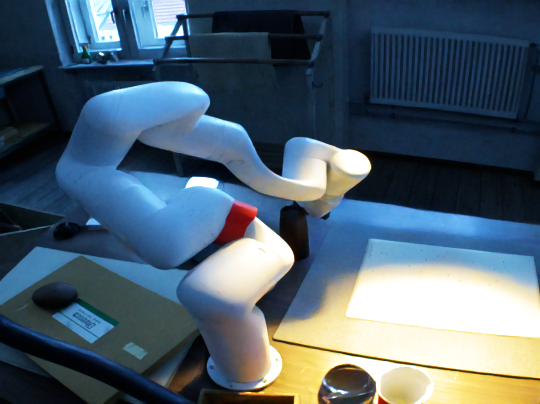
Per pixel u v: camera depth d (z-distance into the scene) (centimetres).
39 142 394.3
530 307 79.5
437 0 224.9
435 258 95.8
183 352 77.3
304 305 86.6
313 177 76.0
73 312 84.1
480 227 105.2
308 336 79.4
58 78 354.1
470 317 79.4
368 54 266.1
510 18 215.4
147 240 54.6
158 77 256.1
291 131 312.7
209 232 58.7
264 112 309.4
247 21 244.1
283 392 69.2
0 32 338.7
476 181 280.1
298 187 74.3
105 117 52.7
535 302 80.5
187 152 70.6
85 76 360.1
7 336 7.6
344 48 259.6
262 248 59.6
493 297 83.3
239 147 71.2
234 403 66.9
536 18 208.7
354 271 94.4
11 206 161.8
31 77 364.6
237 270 56.0
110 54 322.9
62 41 332.9
